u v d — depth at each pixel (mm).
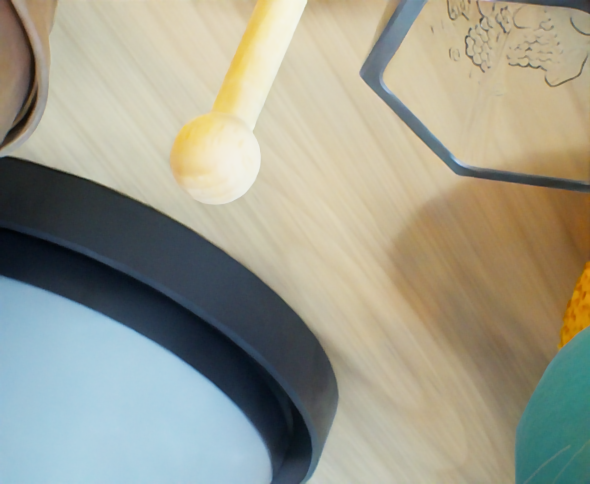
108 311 423
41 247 428
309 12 336
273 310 442
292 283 440
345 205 397
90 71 384
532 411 123
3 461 401
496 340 428
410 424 491
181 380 429
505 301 410
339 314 446
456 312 423
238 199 412
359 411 496
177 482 424
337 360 471
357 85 353
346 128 368
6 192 425
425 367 456
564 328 344
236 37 353
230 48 357
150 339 426
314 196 398
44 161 429
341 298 438
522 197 367
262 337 437
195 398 431
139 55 372
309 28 341
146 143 404
